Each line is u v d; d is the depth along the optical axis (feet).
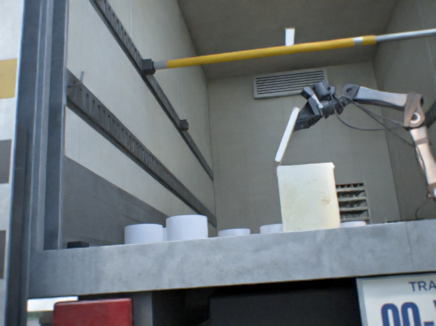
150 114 7.914
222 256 3.146
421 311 2.965
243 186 15.486
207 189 14.045
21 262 3.291
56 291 3.231
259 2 12.271
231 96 16.423
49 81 3.801
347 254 3.042
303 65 16.071
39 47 3.784
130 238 4.591
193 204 11.052
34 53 3.757
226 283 3.094
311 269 3.046
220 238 3.180
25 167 3.490
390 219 14.572
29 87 3.676
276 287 4.233
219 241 3.176
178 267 3.165
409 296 2.999
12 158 3.229
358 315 3.534
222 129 16.131
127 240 4.617
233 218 15.240
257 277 3.078
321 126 15.690
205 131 14.953
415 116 5.080
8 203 3.140
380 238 3.041
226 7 12.395
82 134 4.881
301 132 15.726
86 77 5.152
